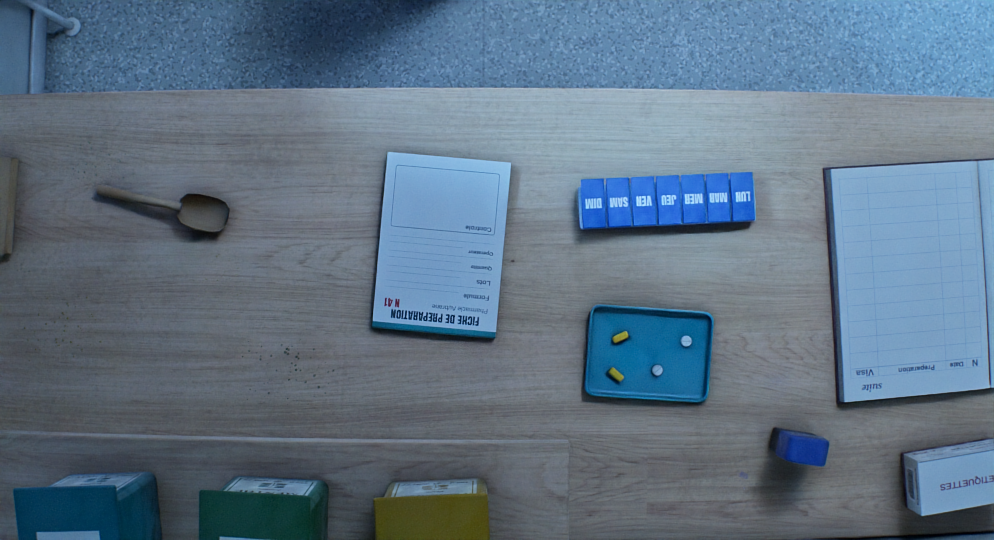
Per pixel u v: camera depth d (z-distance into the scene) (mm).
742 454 1425
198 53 2305
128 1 2305
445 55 2305
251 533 954
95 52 2305
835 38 2305
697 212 1398
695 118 1425
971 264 1410
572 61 2305
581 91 1425
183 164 1425
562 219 1425
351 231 1425
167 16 2305
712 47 2305
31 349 1425
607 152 1425
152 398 1425
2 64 2102
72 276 1425
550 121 1425
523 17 2305
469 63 2305
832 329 1425
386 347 1425
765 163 1425
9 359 1425
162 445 1085
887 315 1409
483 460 1085
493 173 1414
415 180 1414
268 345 1425
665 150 1425
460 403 1425
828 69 2305
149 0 2305
